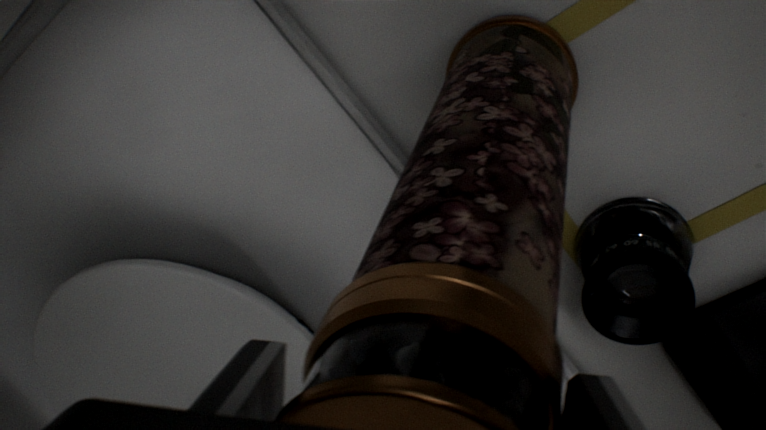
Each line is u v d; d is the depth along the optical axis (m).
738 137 0.308
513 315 0.146
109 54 0.346
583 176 0.333
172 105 0.353
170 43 0.336
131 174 0.380
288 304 0.405
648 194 0.331
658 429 0.403
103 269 0.365
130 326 0.382
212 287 0.355
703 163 0.318
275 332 0.362
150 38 0.337
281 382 0.154
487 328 0.141
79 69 0.353
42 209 0.407
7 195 0.407
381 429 0.127
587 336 0.379
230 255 0.395
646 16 0.291
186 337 0.377
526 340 0.144
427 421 0.124
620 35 0.297
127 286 0.367
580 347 0.384
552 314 0.169
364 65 0.326
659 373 0.382
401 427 0.126
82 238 0.412
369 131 0.335
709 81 0.299
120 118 0.364
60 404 0.432
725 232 0.333
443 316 0.141
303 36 0.319
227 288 0.354
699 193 0.325
